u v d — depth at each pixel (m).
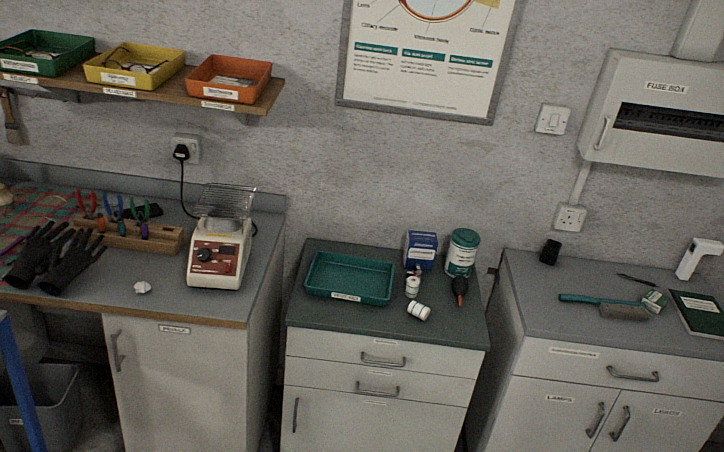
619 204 1.879
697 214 1.883
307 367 1.728
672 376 1.688
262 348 1.836
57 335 2.348
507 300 1.868
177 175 1.911
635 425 1.811
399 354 1.678
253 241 1.788
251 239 1.685
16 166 1.908
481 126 1.758
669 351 1.632
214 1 1.604
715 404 1.740
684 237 1.933
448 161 1.828
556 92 1.689
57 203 1.837
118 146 1.865
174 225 1.811
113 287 1.527
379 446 1.910
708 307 1.792
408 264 1.887
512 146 1.788
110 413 2.206
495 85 1.674
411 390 1.757
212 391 1.653
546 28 1.594
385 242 2.011
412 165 1.842
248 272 1.650
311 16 1.611
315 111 1.761
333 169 1.866
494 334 1.976
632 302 1.743
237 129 1.809
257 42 1.658
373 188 1.896
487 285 2.089
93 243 1.574
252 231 1.835
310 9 1.601
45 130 1.849
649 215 1.895
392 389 1.760
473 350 1.653
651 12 1.557
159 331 1.535
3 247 1.614
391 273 1.797
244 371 1.601
